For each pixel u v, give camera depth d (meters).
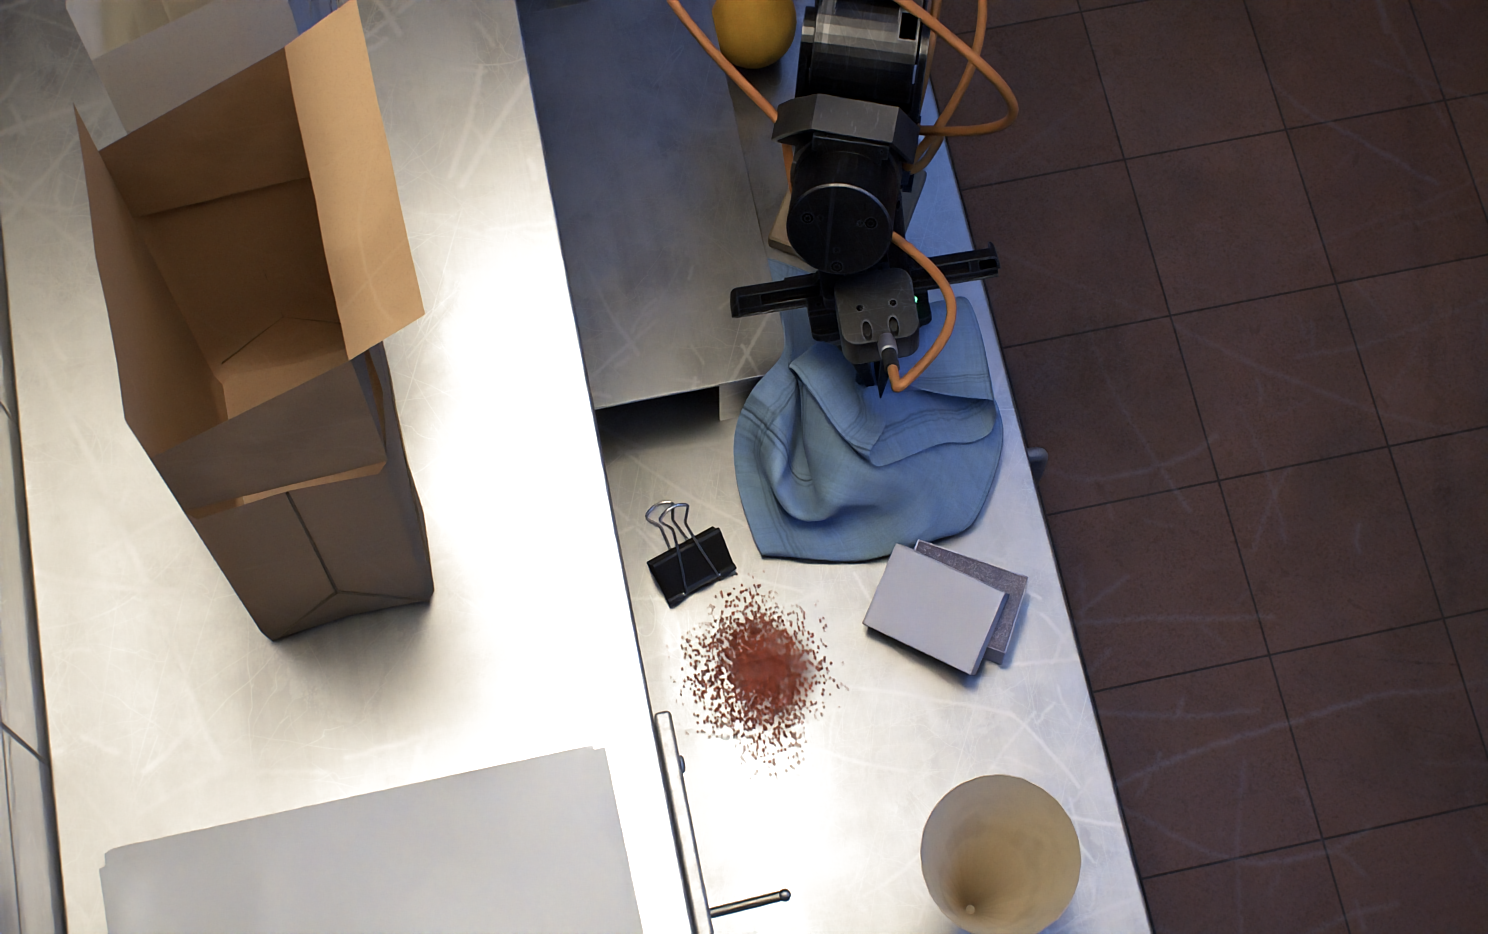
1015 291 2.582
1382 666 2.427
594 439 0.968
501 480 0.961
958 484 1.499
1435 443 2.519
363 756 0.918
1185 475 2.503
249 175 0.832
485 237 1.001
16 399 0.973
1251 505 2.491
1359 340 2.563
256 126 0.803
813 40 1.292
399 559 0.886
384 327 0.714
